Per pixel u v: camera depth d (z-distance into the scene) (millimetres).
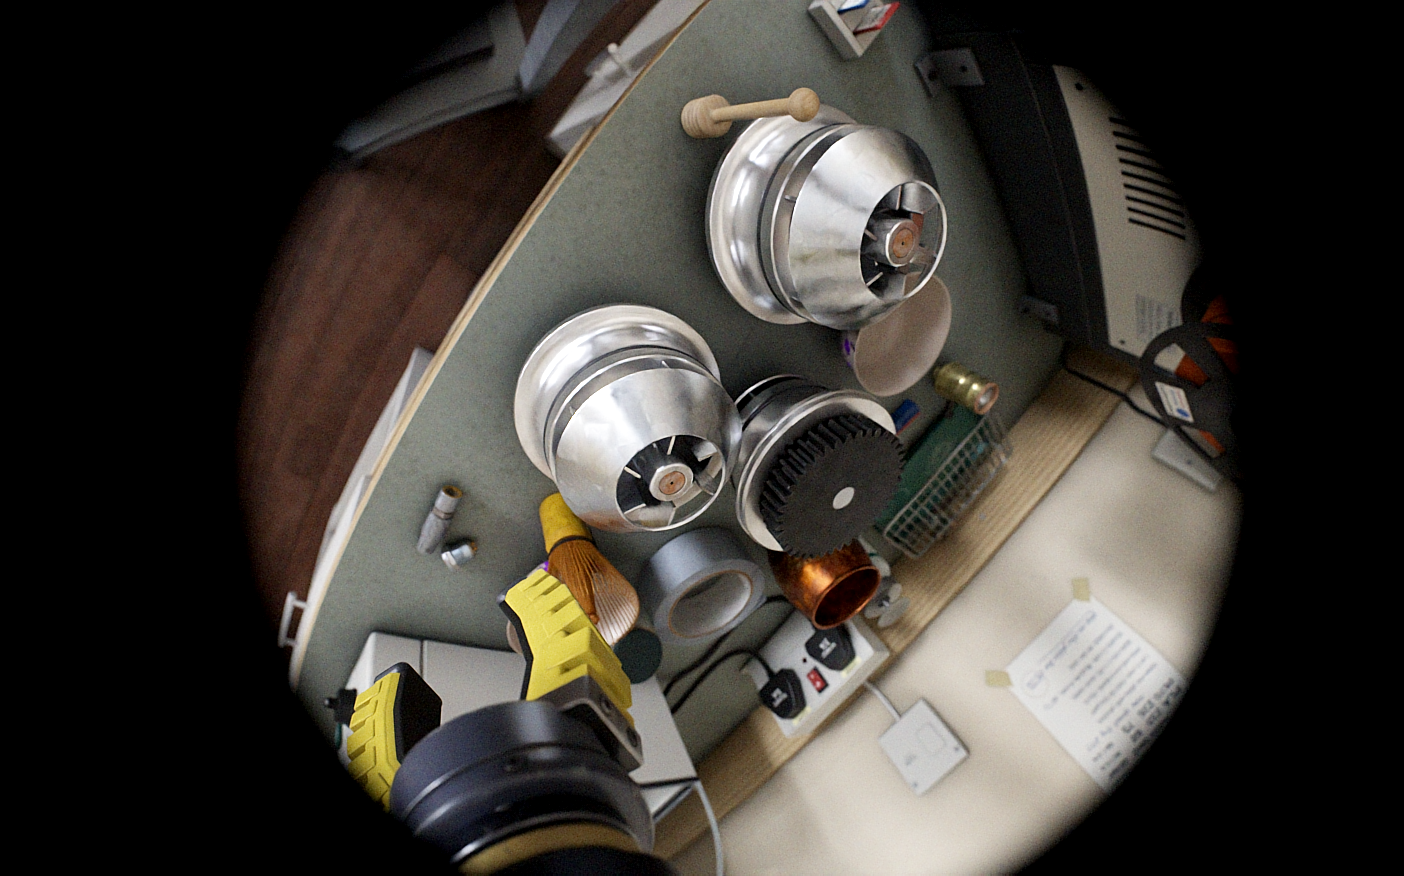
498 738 72
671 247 268
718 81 229
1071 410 554
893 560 630
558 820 63
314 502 1013
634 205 245
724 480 232
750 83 237
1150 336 353
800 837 571
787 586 412
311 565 1081
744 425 301
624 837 66
